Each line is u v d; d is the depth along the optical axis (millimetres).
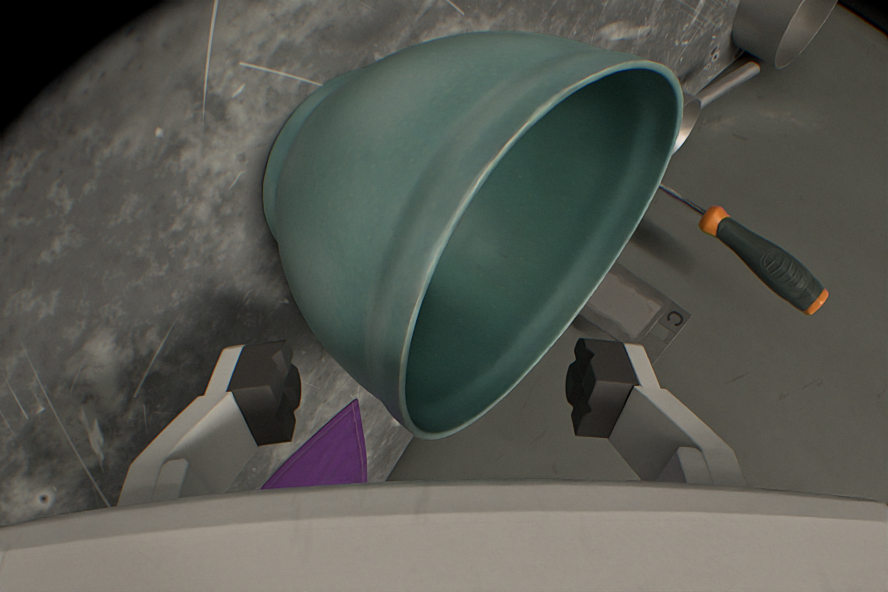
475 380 203
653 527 62
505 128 61
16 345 69
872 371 345
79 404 107
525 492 62
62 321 80
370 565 54
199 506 54
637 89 89
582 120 123
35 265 58
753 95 261
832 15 163
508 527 59
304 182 81
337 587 53
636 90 90
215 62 51
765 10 135
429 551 56
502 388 209
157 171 71
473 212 180
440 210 72
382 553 55
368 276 89
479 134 63
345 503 57
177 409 157
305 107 85
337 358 127
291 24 54
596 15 117
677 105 91
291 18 52
